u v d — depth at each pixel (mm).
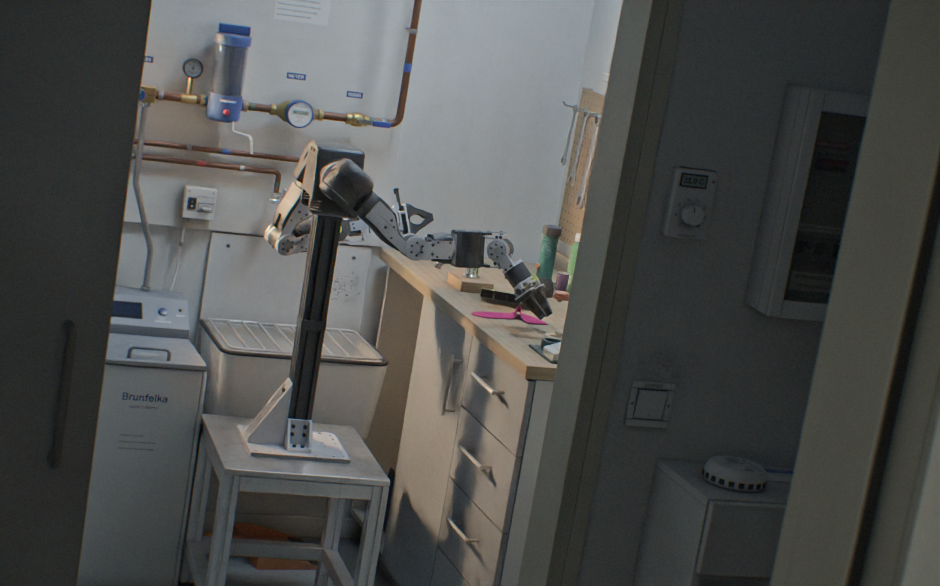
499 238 4642
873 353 1320
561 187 5605
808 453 1390
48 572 3127
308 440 4784
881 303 1316
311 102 5293
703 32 3309
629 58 3328
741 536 3305
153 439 4918
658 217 3370
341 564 5031
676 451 3497
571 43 5504
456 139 5469
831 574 1347
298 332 4764
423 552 4924
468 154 5491
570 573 3488
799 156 3313
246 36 5095
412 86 5390
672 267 3402
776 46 3358
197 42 5155
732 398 3506
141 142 5108
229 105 5110
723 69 3338
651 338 3424
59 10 2912
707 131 3358
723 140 3371
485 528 4524
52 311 3023
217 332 5204
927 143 1280
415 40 5274
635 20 3318
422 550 4932
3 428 3045
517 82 5483
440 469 4856
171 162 5184
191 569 4902
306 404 4800
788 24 3354
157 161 5174
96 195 2999
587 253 3428
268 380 5113
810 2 3357
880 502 1323
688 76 3320
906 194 1298
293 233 4895
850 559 1327
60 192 2981
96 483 4901
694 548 3315
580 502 3458
